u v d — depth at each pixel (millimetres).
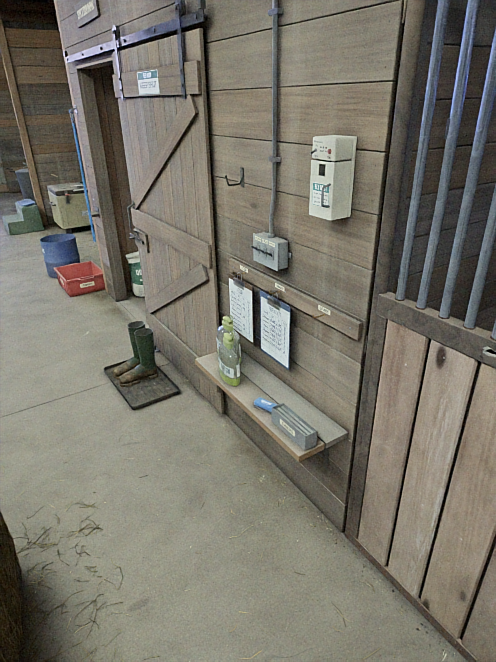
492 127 1546
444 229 1624
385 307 1515
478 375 1296
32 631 1769
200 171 2281
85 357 3661
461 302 1874
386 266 1480
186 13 2071
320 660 1656
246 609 1827
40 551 2085
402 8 1191
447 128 1176
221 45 1908
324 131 1537
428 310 1399
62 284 4977
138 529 2180
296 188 1741
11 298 4809
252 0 1668
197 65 2012
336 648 1691
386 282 1508
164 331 3395
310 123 1584
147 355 3240
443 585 1646
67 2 3440
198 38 1972
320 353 1896
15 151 10225
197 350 2974
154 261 3221
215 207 2327
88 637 1745
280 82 1659
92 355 3688
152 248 3184
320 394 1975
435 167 1467
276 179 1832
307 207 1716
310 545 2081
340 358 1792
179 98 2263
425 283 1367
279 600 1857
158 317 3485
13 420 2953
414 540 1713
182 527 2184
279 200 1853
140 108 2708
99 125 3938
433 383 1435
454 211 1610
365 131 1391
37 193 7383
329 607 1827
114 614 1821
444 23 1123
